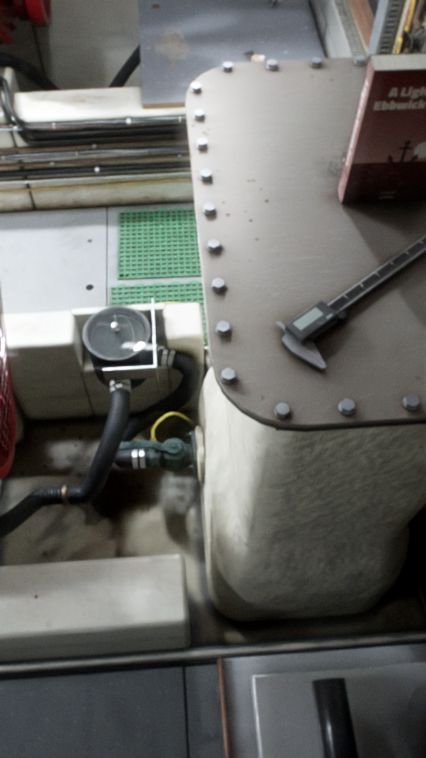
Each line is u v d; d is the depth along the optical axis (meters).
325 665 0.968
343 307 0.686
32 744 1.353
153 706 1.388
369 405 0.632
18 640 1.215
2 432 1.229
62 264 2.054
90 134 1.917
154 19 2.109
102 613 1.203
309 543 1.199
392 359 0.660
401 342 0.671
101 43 2.420
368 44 1.703
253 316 0.690
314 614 1.521
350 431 0.789
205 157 0.824
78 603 1.213
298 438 0.798
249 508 1.085
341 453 0.846
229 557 1.282
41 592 1.224
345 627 1.544
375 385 0.644
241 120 0.862
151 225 2.139
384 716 0.900
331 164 0.815
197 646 1.525
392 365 0.656
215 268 0.726
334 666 0.967
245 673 0.963
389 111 0.667
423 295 0.703
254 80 0.908
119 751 1.344
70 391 1.718
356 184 0.751
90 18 2.336
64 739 1.357
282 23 2.089
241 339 0.675
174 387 1.738
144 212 2.164
